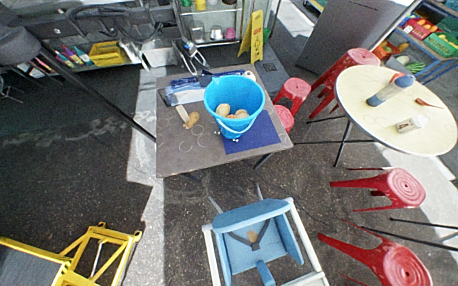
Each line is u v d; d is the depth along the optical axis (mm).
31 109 1645
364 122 713
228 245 624
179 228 1110
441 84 1942
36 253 532
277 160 1379
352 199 1217
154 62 1915
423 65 1579
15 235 1062
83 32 394
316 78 1936
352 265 1005
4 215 1125
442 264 997
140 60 1778
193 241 1071
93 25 385
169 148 635
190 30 1839
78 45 1939
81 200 1193
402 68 1681
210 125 694
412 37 1500
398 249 694
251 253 611
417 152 637
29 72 1653
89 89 615
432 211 1169
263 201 653
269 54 2173
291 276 978
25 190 1220
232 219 446
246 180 1288
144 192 1231
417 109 760
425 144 657
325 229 1112
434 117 736
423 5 2534
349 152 1424
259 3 1943
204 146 641
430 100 795
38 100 1712
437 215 1154
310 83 1887
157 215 1150
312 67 1907
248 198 1217
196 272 986
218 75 861
